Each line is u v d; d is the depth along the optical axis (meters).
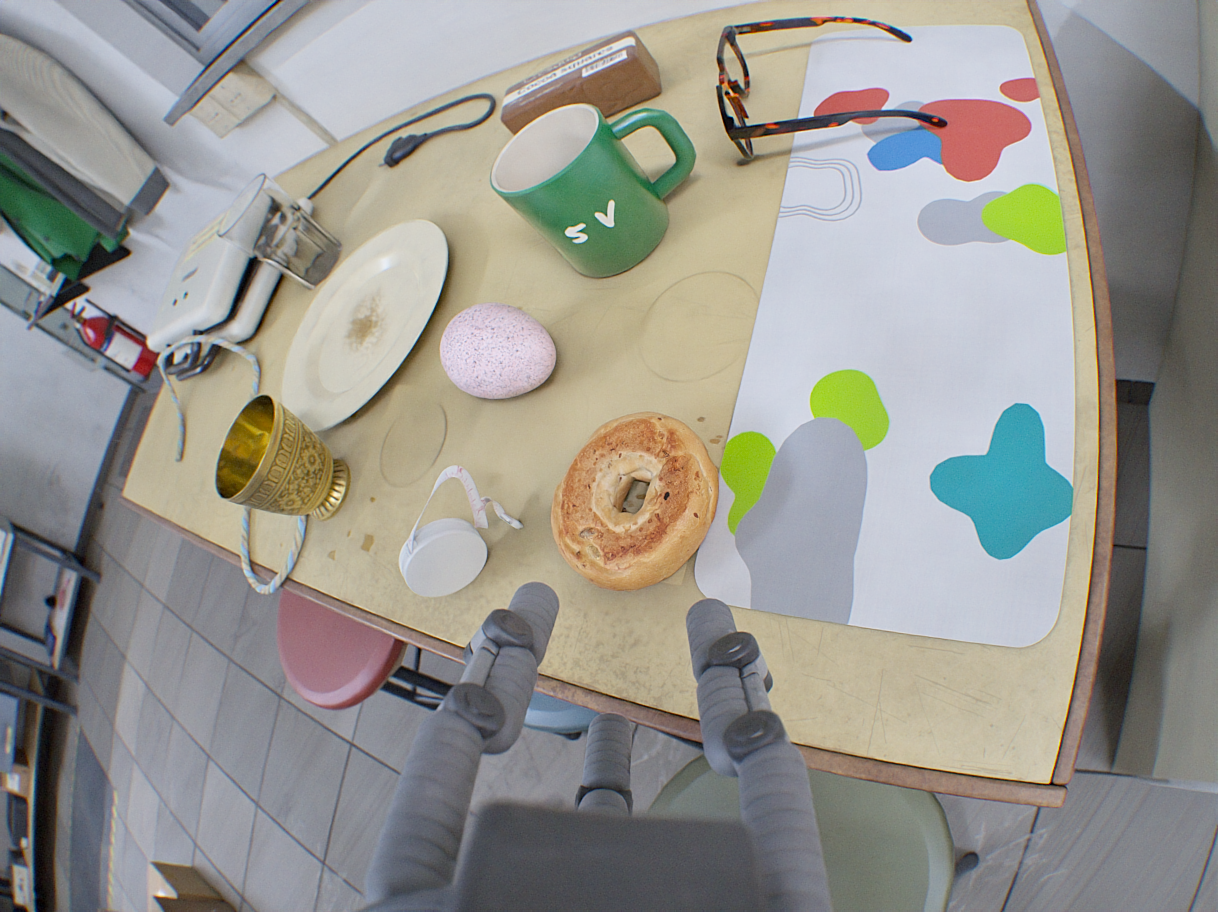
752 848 0.066
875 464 0.309
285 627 0.936
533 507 0.401
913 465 0.299
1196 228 0.482
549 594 0.231
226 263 0.655
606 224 0.399
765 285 0.378
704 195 0.433
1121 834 0.653
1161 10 0.309
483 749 0.160
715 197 0.428
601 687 0.336
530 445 0.421
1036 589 0.249
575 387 0.421
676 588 0.338
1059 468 0.261
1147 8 0.317
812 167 0.396
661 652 0.328
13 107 0.594
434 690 0.936
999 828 0.765
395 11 0.605
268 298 0.711
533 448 0.419
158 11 0.663
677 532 0.315
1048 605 0.243
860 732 0.267
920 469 0.296
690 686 0.314
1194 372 0.555
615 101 0.509
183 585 2.117
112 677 2.293
